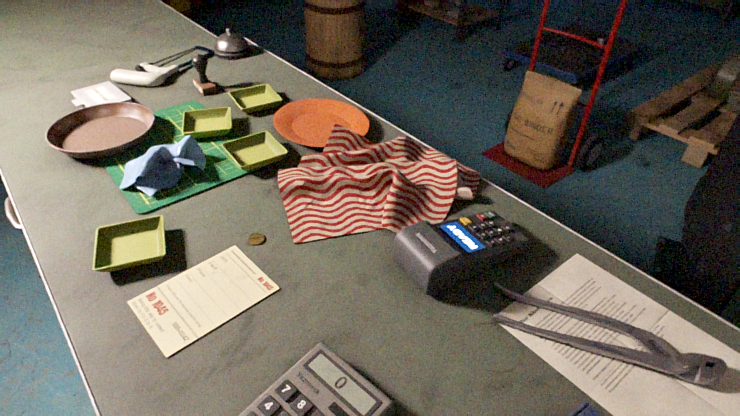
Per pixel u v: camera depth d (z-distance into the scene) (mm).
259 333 554
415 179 785
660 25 4339
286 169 786
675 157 2632
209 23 4212
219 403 487
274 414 460
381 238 681
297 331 556
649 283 622
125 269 628
